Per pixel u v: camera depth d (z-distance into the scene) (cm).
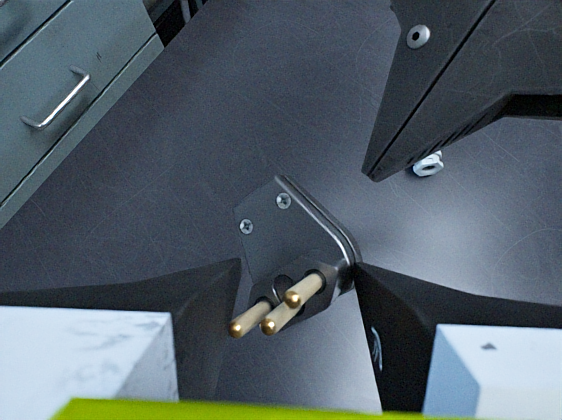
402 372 5.8
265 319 8.2
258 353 25.0
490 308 5.5
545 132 30.7
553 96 9.2
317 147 31.8
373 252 27.4
